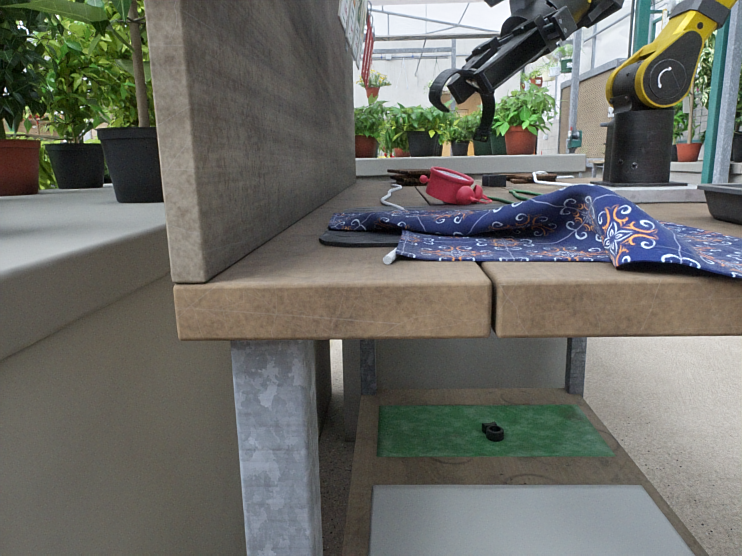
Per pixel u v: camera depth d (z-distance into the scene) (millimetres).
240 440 309
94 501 429
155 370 542
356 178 1542
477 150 2114
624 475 1086
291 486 314
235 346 297
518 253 327
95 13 739
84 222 567
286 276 282
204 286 270
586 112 6991
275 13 439
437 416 1346
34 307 338
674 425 1779
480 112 1820
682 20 651
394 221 404
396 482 1079
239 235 327
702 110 4575
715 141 2761
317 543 340
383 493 1042
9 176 1091
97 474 434
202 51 267
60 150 1324
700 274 267
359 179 1542
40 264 346
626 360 2347
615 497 1015
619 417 1841
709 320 265
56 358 383
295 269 300
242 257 335
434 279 268
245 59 346
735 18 2566
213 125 282
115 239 444
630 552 874
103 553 441
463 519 962
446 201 670
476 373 1654
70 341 400
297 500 315
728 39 2621
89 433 423
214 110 284
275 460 310
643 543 894
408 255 316
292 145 508
